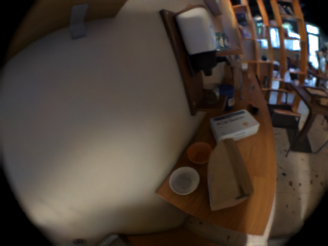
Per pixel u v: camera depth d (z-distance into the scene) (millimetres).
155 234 262
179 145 350
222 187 102
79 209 91
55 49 67
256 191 156
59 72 83
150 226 261
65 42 76
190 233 471
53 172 73
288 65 778
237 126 317
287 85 939
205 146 342
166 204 334
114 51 147
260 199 132
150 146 242
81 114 120
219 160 133
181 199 226
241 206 146
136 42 178
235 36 1271
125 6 131
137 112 206
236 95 584
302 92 443
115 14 115
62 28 62
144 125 223
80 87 114
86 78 119
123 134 183
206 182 248
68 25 66
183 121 354
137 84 198
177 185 260
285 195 336
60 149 91
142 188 227
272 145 233
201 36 219
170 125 298
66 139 100
